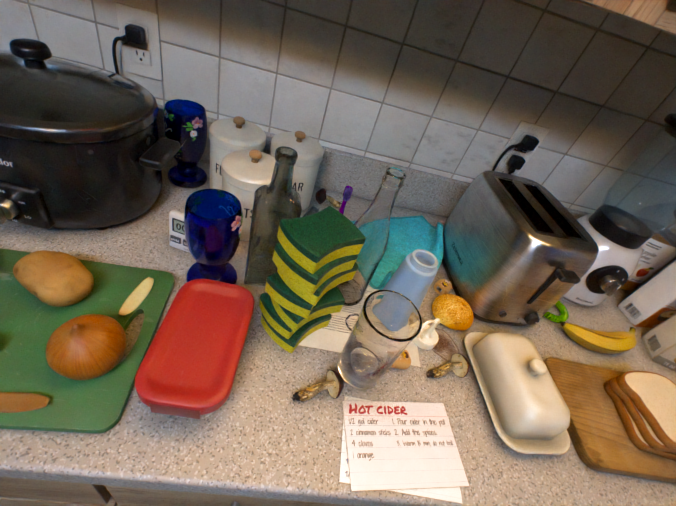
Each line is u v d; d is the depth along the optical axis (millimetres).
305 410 439
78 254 519
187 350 389
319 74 671
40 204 480
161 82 686
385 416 457
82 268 447
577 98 695
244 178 543
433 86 682
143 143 519
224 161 562
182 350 388
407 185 812
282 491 372
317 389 442
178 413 354
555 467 469
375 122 734
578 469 476
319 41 633
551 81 673
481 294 603
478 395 520
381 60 652
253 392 438
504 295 580
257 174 554
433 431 459
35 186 468
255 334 498
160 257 554
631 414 525
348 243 405
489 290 589
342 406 455
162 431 382
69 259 443
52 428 351
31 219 496
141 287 489
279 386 452
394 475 408
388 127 740
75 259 452
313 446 411
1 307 423
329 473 394
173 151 554
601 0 341
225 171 550
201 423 398
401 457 425
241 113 724
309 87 687
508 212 565
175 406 344
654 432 498
